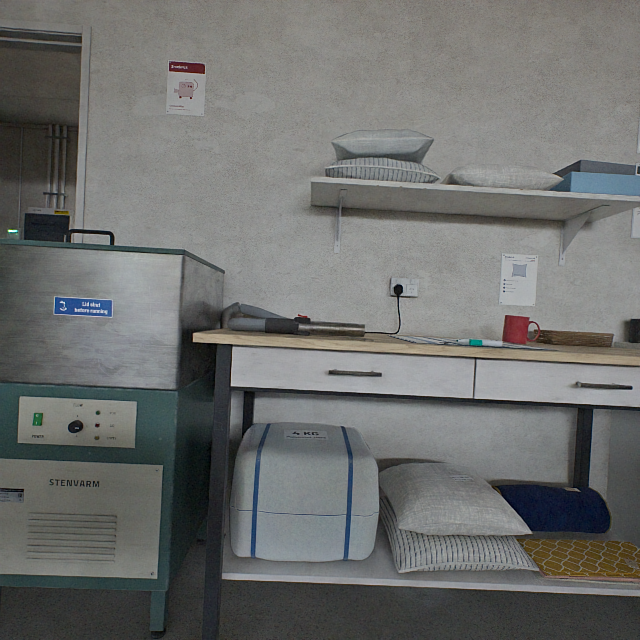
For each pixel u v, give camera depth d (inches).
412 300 66.55
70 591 51.43
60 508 43.76
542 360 41.32
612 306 67.37
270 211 65.73
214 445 42.58
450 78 66.05
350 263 66.20
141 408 43.89
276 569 45.60
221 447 42.60
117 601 50.10
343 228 66.07
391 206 63.92
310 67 65.48
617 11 66.50
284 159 65.64
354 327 47.12
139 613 48.34
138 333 43.74
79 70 100.62
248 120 65.39
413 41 65.80
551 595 55.70
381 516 55.51
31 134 133.38
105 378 43.74
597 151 66.84
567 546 51.98
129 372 43.79
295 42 65.35
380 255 66.29
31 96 114.87
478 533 47.35
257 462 46.49
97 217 65.09
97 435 43.62
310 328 46.93
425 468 55.54
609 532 58.31
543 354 41.25
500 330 66.99
